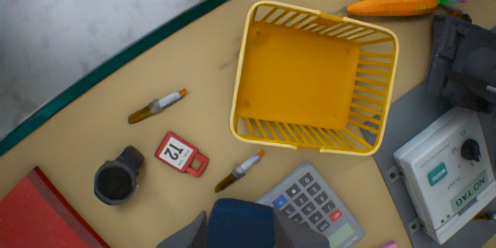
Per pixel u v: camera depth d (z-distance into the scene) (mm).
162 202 448
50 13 360
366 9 419
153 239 455
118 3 372
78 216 427
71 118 411
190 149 434
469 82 355
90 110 414
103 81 411
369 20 452
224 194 460
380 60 464
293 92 448
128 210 442
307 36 437
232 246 429
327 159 475
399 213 509
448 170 450
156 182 442
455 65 382
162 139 435
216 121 442
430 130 475
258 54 433
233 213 413
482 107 400
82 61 376
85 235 422
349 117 470
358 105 437
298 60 442
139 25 381
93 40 374
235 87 355
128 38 381
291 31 432
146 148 433
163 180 443
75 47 372
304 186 459
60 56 371
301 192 462
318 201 464
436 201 456
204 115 438
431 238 531
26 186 399
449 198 460
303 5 435
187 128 438
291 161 467
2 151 610
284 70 441
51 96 376
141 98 422
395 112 478
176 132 436
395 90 475
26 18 355
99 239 435
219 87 436
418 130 489
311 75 448
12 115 370
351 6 421
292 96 449
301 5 435
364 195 495
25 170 410
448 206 462
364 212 500
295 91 448
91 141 420
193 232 225
